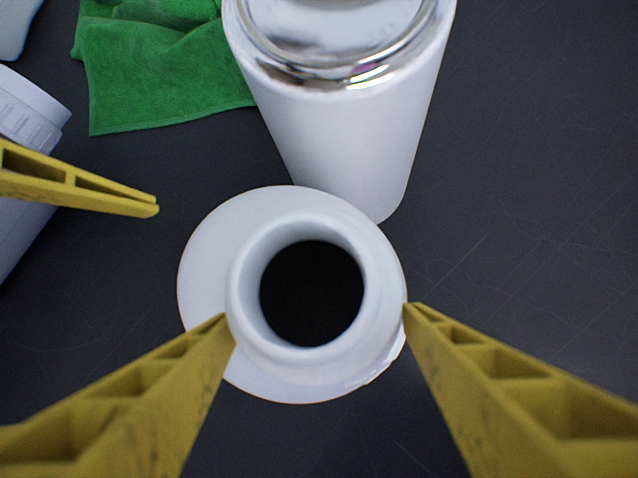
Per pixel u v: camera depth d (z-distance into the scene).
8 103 0.242
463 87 0.287
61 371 0.275
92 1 0.323
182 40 0.278
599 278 0.250
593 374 0.239
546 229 0.260
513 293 0.254
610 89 0.275
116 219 0.294
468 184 0.272
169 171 0.298
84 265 0.289
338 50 0.116
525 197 0.266
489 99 0.283
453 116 0.283
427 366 0.075
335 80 0.110
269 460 0.249
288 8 0.122
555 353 0.244
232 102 0.300
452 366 0.060
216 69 0.295
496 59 0.289
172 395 0.056
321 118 0.122
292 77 0.112
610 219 0.257
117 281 0.284
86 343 0.277
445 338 0.068
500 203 0.267
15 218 0.243
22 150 0.091
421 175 0.276
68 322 0.281
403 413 0.246
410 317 0.088
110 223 0.294
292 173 0.194
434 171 0.276
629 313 0.244
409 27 0.107
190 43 0.279
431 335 0.071
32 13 0.332
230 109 0.303
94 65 0.315
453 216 0.268
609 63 0.279
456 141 0.279
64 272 0.290
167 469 0.053
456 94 0.286
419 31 0.109
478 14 0.298
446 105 0.285
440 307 0.257
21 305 0.288
